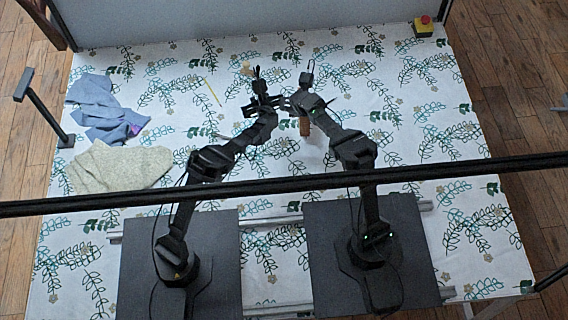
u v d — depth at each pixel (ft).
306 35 6.706
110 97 6.124
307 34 6.715
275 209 5.337
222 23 6.529
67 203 2.329
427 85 6.184
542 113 9.014
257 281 4.921
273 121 4.961
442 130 5.817
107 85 6.233
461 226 5.167
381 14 6.638
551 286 7.328
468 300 4.771
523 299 7.240
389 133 5.816
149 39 6.658
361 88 6.189
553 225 7.844
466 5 10.582
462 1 10.652
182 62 6.511
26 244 7.938
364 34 6.685
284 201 5.384
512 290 4.793
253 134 4.721
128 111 6.095
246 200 5.404
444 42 6.566
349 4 6.437
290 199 5.395
